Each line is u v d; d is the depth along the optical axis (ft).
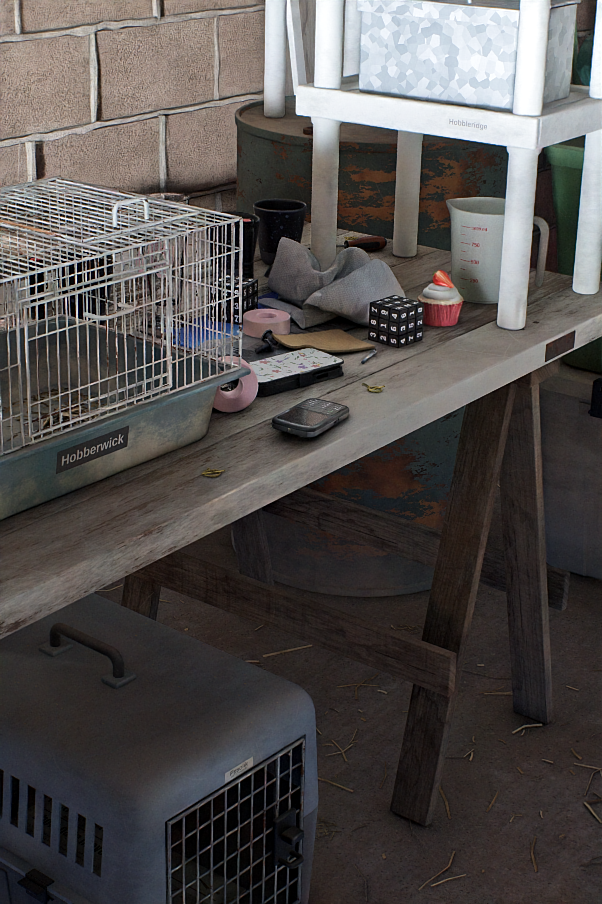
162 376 5.944
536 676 9.129
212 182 12.308
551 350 7.711
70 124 10.934
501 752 9.010
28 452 5.457
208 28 11.840
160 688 7.178
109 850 6.581
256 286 7.805
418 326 7.555
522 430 8.238
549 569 8.905
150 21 11.304
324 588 10.763
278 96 10.387
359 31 10.834
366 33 7.934
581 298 8.331
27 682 7.199
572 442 10.742
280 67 10.323
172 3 11.458
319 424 6.315
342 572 10.709
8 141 10.489
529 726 9.253
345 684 9.670
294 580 10.839
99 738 6.757
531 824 8.373
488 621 10.471
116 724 6.888
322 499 9.775
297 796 7.612
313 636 8.480
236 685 7.219
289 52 12.440
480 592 10.859
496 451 7.924
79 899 6.739
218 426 6.484
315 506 9.826
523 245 7.627
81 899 6.740
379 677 9.758
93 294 7.529
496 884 7.896
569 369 10.689
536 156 7.492
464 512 8.050
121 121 11.321
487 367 7.253
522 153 7.447
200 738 6.784
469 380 7.127
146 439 6.038
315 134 8.123
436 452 10.478
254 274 8.618
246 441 6.331
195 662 7.391
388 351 7.441
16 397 6.692
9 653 7.440
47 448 5.524
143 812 6.468
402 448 10.373
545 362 7.701
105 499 5.768
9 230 5.815
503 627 10.399
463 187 9.907
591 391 10.423
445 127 7.600
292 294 7.860
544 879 7.942
